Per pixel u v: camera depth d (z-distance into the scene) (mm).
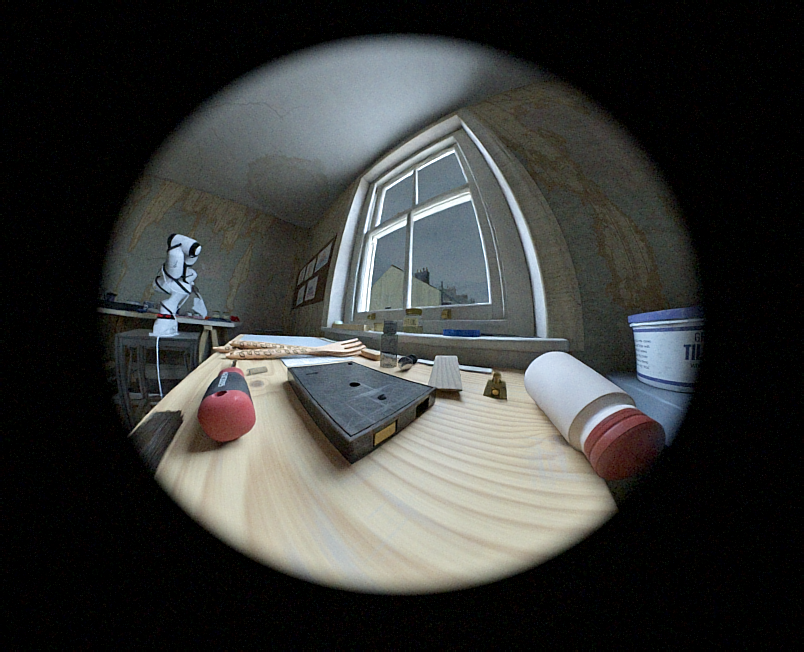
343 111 425
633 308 107
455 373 178
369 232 928
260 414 70
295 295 1625
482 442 66
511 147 257
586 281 178
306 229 1909
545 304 227
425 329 531
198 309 659
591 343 163
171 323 337
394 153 763
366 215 974
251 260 1329
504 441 62
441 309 525
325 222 1385
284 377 149
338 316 879
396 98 361
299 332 1279
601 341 149
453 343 321
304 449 53
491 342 269
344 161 890
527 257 316
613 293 138
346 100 344
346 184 1176
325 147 711
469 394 144
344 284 920
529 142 212
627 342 111
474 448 62
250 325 1346
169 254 259
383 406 92
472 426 85
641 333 63
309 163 839
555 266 214
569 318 188
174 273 321
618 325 128
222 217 925
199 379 74
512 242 364
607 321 145
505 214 376
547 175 206
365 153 828
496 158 290
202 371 90
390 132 637
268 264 1516
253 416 52
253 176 773
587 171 128
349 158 864
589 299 173
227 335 1050
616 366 120
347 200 1080
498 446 59
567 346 175
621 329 123
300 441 58
